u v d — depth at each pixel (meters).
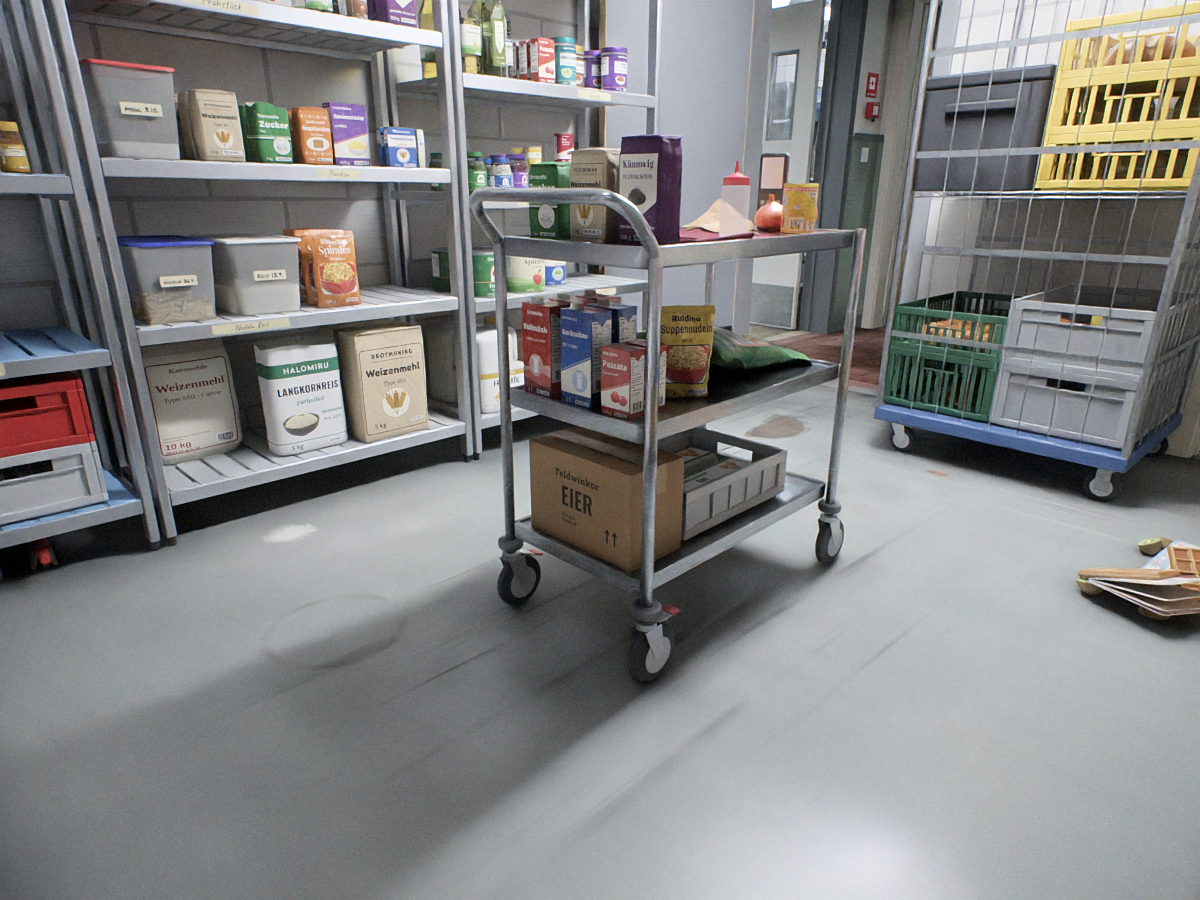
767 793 1.270
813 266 5.162
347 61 2.588
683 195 3.655
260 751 1.360
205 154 1.965
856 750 1.369
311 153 2.138
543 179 1.486
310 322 2.228
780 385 1.688
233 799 1.257
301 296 2.377
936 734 1.412
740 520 1.768
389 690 1.520
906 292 3.452
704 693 1.515
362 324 2.521
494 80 2.462
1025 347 2.530
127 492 2.069
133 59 2.185
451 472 2.670
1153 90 2.537
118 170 1.828
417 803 1.246
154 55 2.216
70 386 1.881
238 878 1.118
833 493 1.958
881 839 1.186
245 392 2.605
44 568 1.998
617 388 1.429
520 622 1.756
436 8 2.295
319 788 1.278
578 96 2.708
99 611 1.802
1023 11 2.926
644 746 1.372
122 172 1.834
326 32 2.234
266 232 2.531
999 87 2.434
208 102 1.940
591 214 1.416
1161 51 2.129
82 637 1.701
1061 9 2.843
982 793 1.279
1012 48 2.921
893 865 1.143
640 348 1.411
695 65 3.502
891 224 5.250
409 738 1.390
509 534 1.749
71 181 1.774
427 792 1.268
